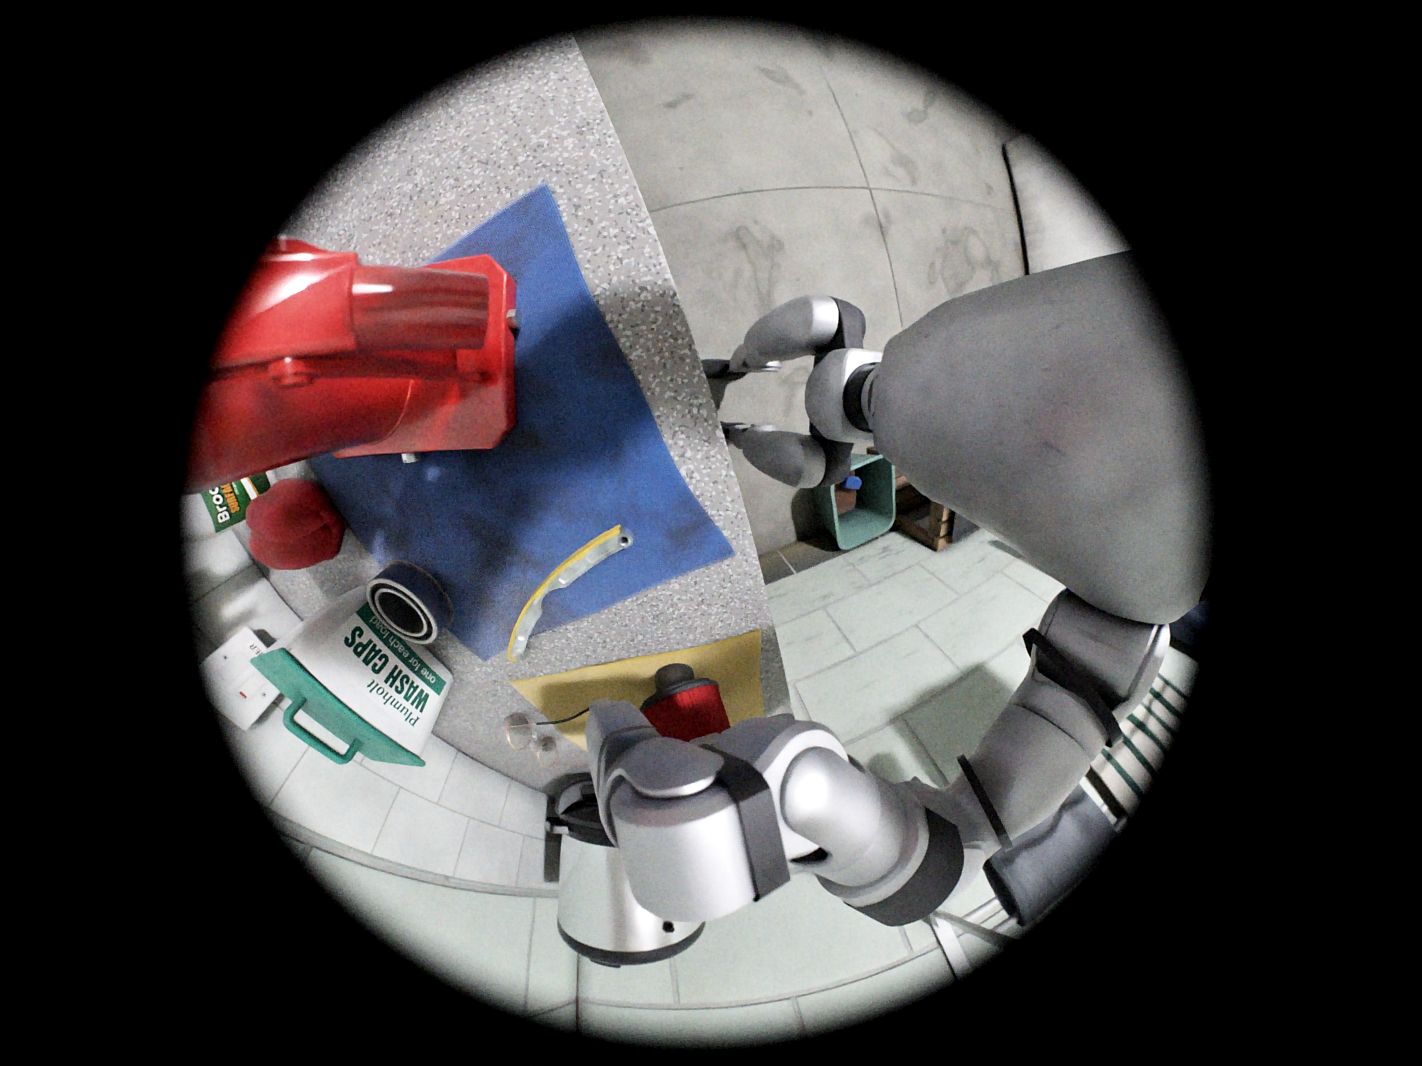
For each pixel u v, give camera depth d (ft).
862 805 0.249
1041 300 0.249
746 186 2.070
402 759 0.500
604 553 0.657
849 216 2.278
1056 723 0.254
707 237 2.358
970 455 0.494
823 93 1.331
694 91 1.343
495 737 1.072
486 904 0.668
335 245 0.220
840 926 0.751
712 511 0.680
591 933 0.591
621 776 0.343
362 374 0.172
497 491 0.572
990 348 0.381
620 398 0.529
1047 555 0.351
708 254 2.458
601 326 0.459
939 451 0.590
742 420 3.426
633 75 1.142
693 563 0.734
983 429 0.443
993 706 1.431
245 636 0.341
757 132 1.690
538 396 0.500
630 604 0.774
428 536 0.585
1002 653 1.704
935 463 0.615
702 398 0.557
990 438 0.430
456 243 0.318
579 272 0.403
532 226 0.340
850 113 1.474
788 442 1.457
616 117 1.452
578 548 0.669
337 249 0.227
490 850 0.908
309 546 0.371
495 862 0.880
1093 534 0.251
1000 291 0.332
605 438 0.563
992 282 2.658
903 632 2.380
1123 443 0.181
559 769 1.299
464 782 1.047
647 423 0.561
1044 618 0.378
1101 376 0.188
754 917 0.933
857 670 2.269
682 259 2.457
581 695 0.946
